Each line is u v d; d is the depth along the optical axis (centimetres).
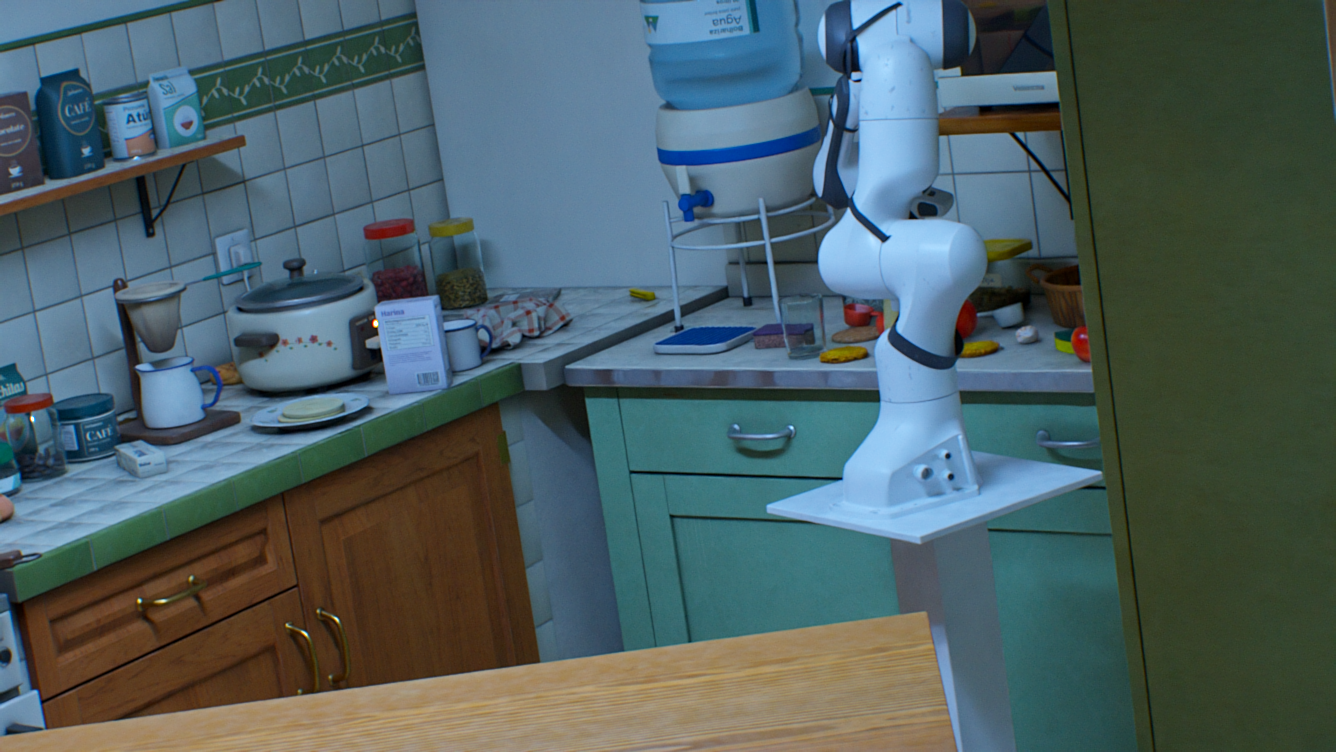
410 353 515.5
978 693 444.6
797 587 518.1
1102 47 277.4
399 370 516.5
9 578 439.6
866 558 508.3
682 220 537.9
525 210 593.4
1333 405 273.2
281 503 484.8
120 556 455.1
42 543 451.2
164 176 543.2
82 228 527.9
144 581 462.4
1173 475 284.4
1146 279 280.8
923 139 430.2
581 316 560.8
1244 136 271.6
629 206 578.7
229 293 556.3
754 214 531.8
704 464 521.8
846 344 513.8
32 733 331.3
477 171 597.9
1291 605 280.7
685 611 533.1
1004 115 484.1
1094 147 280.4
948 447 435.1
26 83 517.7
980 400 486.7
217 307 553.9
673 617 534.3
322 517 492.4
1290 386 275.2
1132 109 277.2
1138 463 286.2
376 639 503.0
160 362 516.2
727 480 519.9
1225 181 273.7
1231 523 282.1
